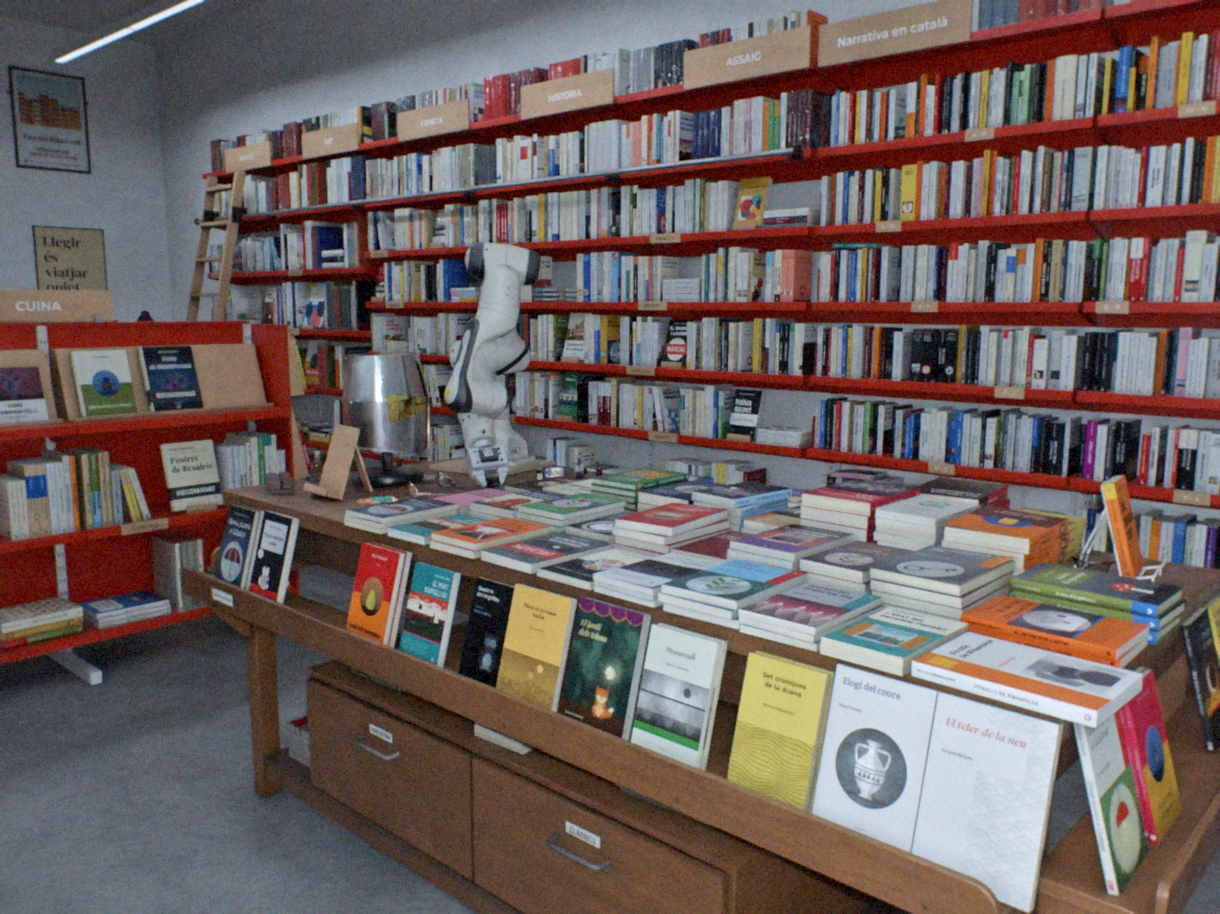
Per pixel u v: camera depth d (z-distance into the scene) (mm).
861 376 3920
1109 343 3283
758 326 4180
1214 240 3158
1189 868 1262
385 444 2712
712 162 4137
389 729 2330
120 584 3934
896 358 3800
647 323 4594
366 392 2690
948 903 1219
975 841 1260
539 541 2032
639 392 4671
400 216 5773
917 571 1614
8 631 3395
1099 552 2043
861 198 3848
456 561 2027
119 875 2413
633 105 4623
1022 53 3576
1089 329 3538
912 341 3757
